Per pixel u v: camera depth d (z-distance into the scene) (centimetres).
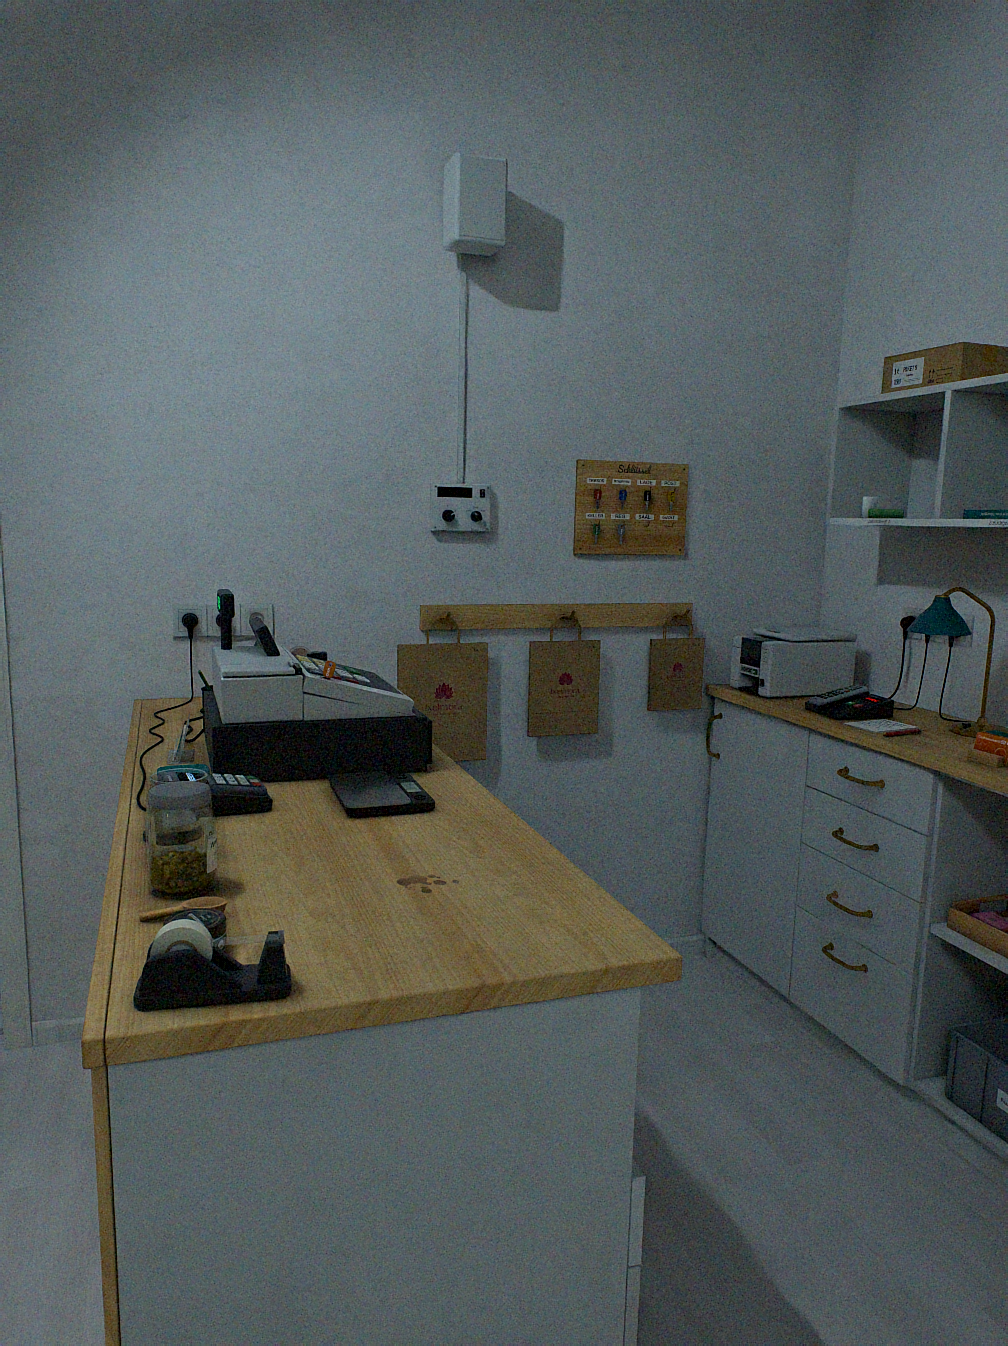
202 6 226.5
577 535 277.2
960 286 251.9
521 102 253.7
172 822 127.6
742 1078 244.1
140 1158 92.1
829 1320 170.2
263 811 154.6
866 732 233.7
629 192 267.1
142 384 235.7
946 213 255.5
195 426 241.2
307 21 234.2
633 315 273.4
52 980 252.2
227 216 235.6
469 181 236.9
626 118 263.4
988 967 227.3
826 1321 170.0
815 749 252.3
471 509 264.6
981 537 248.1
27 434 229.5
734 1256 184.6
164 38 225.1
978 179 245.3
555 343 267.4
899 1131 224.0
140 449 238.0
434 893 122.2
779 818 268.2
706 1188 203.4
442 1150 102.6
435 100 246.7
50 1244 184.0
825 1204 199.3
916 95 264.2
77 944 252.7
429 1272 104.6
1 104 217.0
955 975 224.3
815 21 276.4
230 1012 91.9
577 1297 111.6
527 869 131.4
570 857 295.7
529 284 262.3
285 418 247.7
